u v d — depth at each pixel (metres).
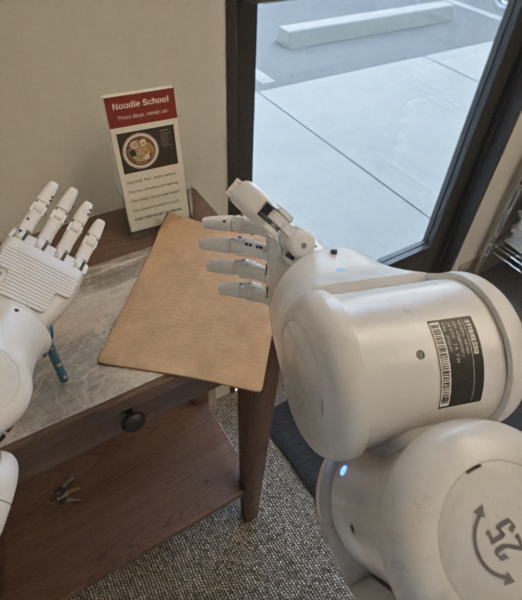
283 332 0.235
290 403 0.240
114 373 0.592
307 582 1.155
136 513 1.057
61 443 0.619
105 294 0.685
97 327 0.642
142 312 0.659
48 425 0.540
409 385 0.194
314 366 0.198
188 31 0.738
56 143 0.739
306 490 1.311
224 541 1.212
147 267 0.722
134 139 0.693
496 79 1.318
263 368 0.611
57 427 0.540
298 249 0.308
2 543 1.004
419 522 0.168
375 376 0.190
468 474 0.175
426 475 0.173
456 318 0.206
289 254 0.325
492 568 0.169
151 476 1.116
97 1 0.649
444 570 0.165
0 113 0.672
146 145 0.706
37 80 0.671
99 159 0.793
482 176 1.541
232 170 0.948
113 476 1.112
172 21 0.716
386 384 0.191
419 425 0.205
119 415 0.647
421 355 0.197
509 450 0.181
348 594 1.141
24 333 0.377
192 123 0.842
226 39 0.778
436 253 1.797
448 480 0.173
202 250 0.754
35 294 0.432
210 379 0.592
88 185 0.812
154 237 0.779
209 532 1.225
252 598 1.127
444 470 0.174
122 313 0.656
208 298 0.682
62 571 0.972
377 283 0.246
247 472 1.020
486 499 0.174
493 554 0.170
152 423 1.210
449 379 0.198
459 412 0.207
